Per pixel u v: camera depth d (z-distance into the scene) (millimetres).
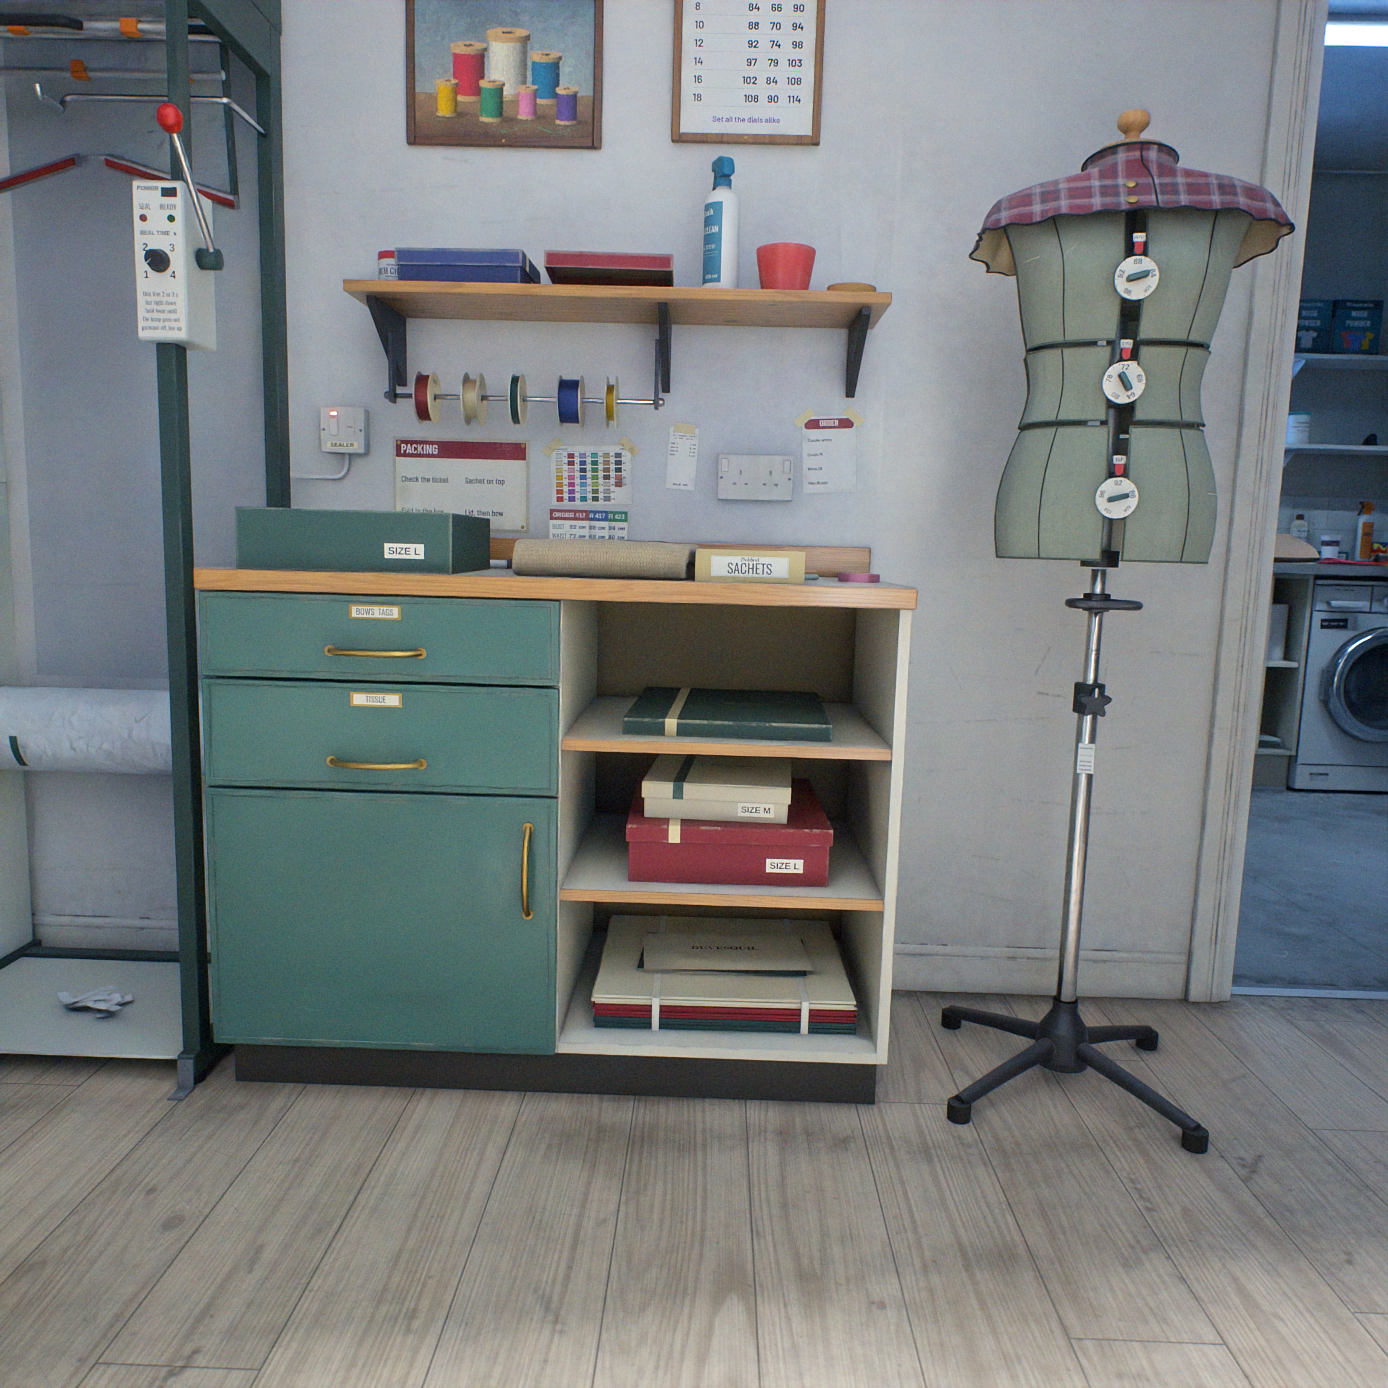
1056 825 2252
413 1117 1743
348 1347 1246
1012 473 1769
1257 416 2115
